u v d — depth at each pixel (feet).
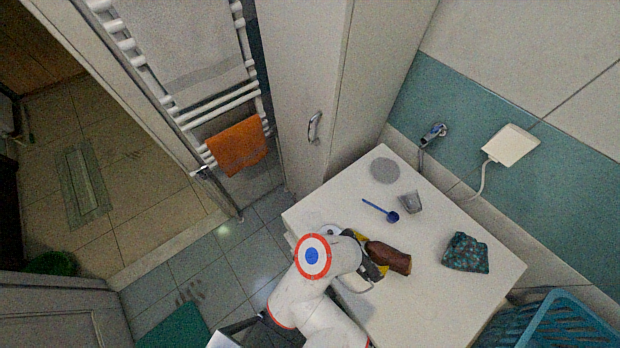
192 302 4.467
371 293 2.112
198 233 5.177
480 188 2.273
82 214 5.464
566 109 1.508
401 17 1.604
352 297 2.098
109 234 5.217
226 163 3.341
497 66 1.686
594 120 1.431
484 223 2.554
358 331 1.293
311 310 1.305
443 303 2.062
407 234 2.385
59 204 5.622
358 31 1.432
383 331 1.964
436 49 1.972
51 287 3.598
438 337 1.936
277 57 2.215
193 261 4.886
